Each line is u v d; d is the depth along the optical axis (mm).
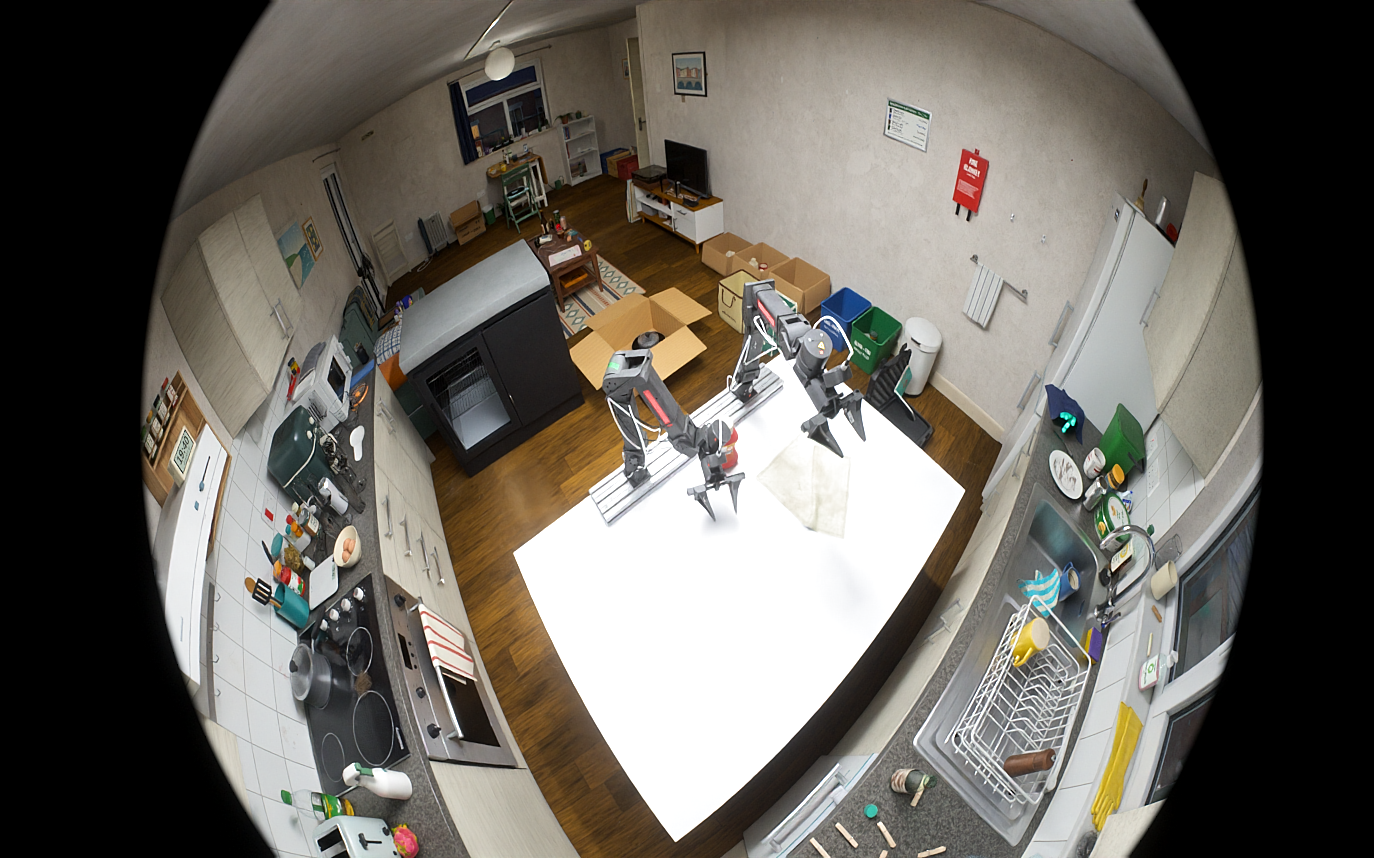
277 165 1140
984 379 2136
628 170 5274
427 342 1636
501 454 2338
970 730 619
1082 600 752
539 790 1212
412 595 1137
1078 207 1105
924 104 1600
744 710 827
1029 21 764
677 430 1013
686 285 3398
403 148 3576
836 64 1891
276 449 863
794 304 2663
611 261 3789
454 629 1201
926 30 1292
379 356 2312
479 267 2067
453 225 4816
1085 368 1095
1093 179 946
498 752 1022
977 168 1519
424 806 527
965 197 1677
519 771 1094
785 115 2459
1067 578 834
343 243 2719
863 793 591
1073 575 852
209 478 296
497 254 2143
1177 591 391
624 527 1152
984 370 2110
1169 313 500
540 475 2257
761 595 1007
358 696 661
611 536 1135
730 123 2930
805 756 1310
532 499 2156
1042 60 847
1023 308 1685
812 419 748
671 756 764
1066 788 387
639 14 2896
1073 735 490
